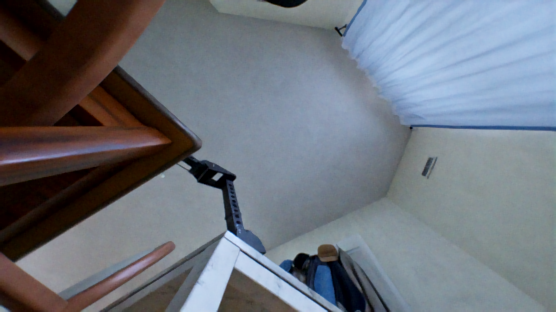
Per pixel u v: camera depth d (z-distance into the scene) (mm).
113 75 276
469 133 1335
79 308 296
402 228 1601
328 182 2091
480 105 1050
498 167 1114
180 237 2289
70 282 2478
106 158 203
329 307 267
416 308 1046
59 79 173
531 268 888
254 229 2251
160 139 278
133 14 162
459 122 1247
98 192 324
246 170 2065
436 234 1394
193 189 2128
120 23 162
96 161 195
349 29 1435
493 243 1054
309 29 1719
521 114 879
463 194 1279
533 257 890
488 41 804
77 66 170
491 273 1022
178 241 2303
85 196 326
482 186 1175
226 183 683
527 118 875
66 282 2479
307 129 1946
